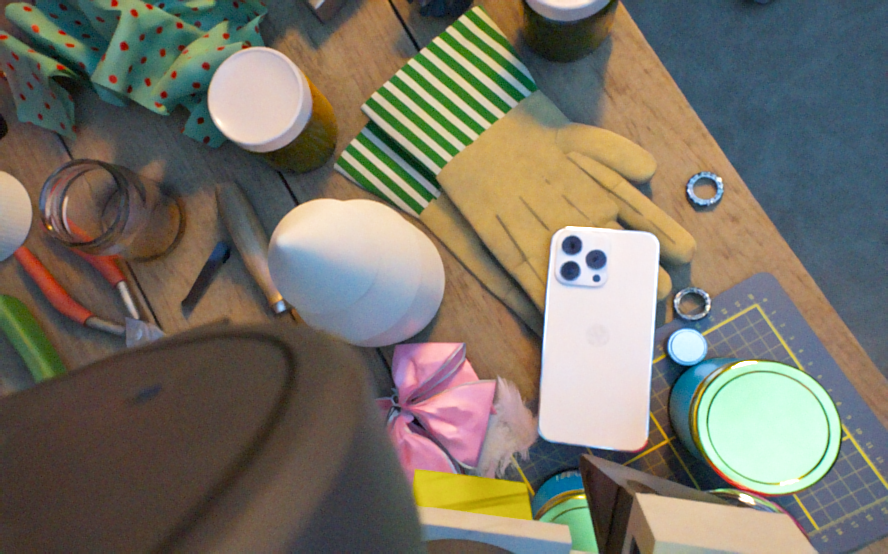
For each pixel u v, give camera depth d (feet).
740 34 4.428
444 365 1.523
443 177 1.607
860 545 1.464
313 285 1.130
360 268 1.173
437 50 1.624
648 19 4.531
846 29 4.330
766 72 4.380
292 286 1.143
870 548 1.461
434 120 1.615
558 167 1.556
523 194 1.560
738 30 4.432
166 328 1.760
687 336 1.491
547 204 1.547
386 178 1.674
